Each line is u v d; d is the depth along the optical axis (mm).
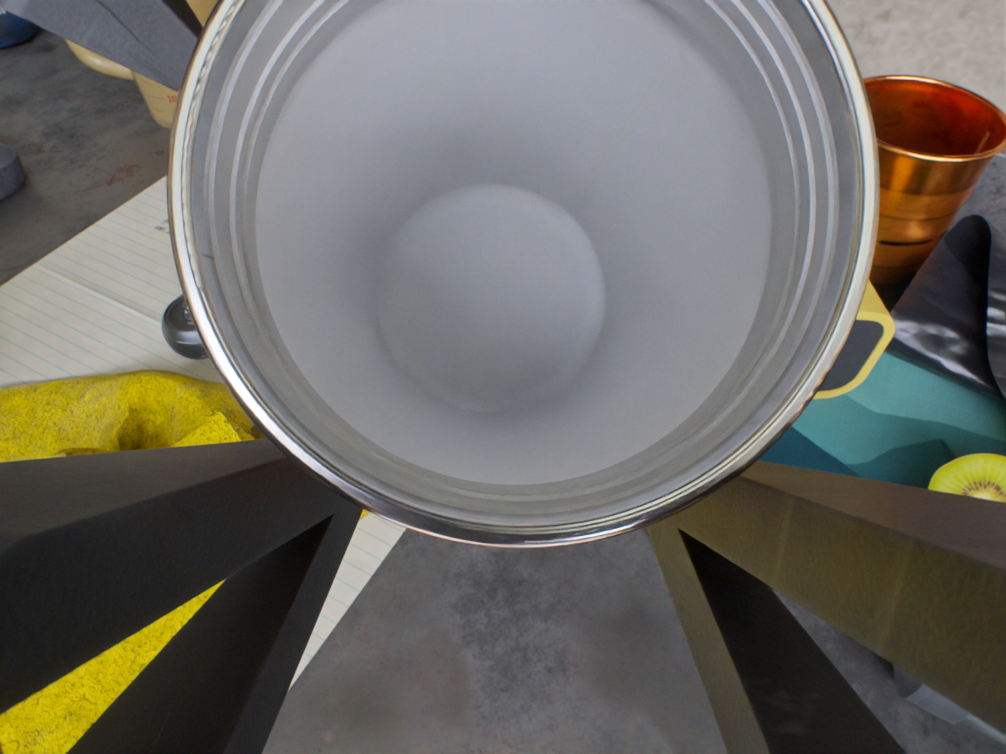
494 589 310
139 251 455
